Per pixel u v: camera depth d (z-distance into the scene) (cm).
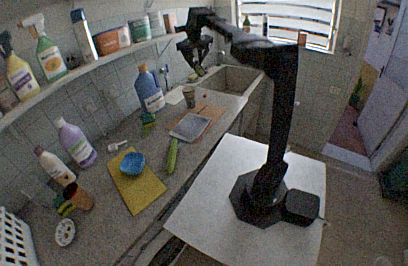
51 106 48.5
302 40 101.4
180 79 122.9
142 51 83.9
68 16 41.4
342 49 82.8
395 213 63.6
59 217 37.6
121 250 32.2
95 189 49.5
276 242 31.5
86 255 28.8
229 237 35.1
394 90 87.0
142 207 43.9
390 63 93.1
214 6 126.8
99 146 69.8
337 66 93.2
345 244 68.9
